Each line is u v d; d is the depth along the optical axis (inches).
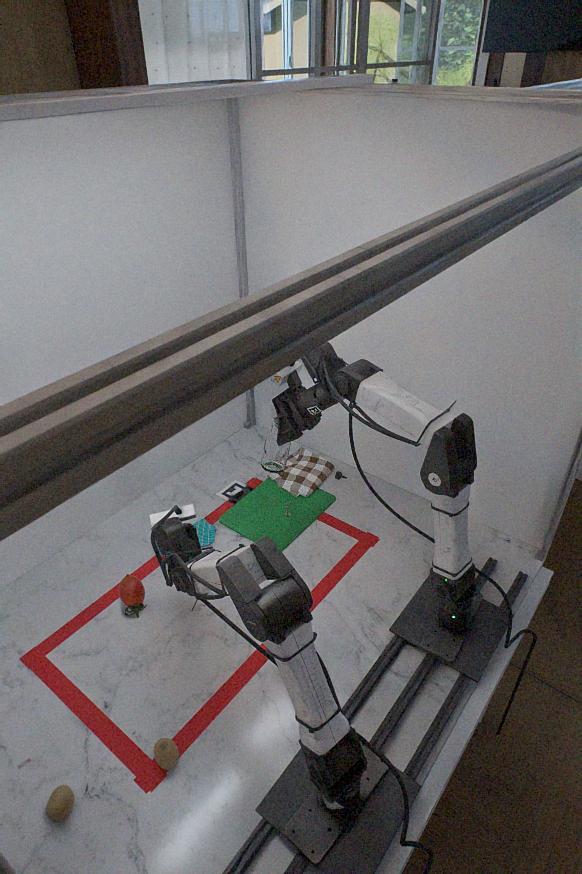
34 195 41.63
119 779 38.23
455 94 40.55
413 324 52.18
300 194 53.20
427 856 59.46
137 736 40.59
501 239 43.82
